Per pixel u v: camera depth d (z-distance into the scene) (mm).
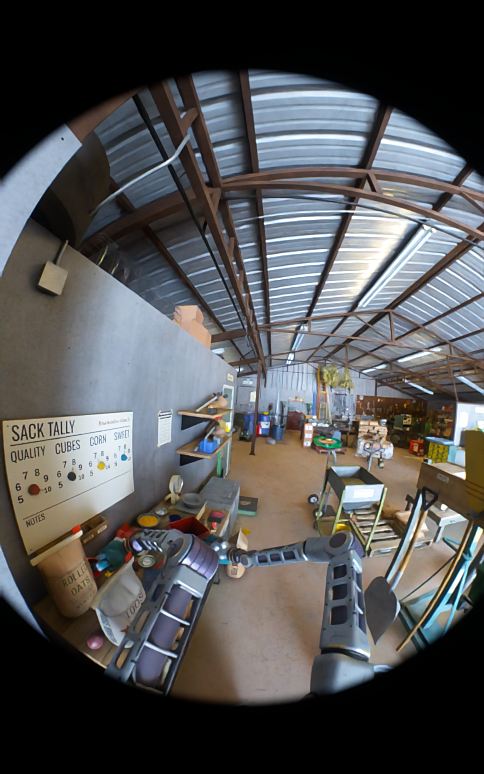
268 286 2893
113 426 942
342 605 253
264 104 483
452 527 1549
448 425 7197
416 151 585
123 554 552
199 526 1022
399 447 6976
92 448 779
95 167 355
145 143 627
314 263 2461
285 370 11644
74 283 593
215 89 379
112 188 835
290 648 658
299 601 1100
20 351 416
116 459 955
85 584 388
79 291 631
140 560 731
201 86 353
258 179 1010
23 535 340
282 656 601
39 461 481
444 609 455
